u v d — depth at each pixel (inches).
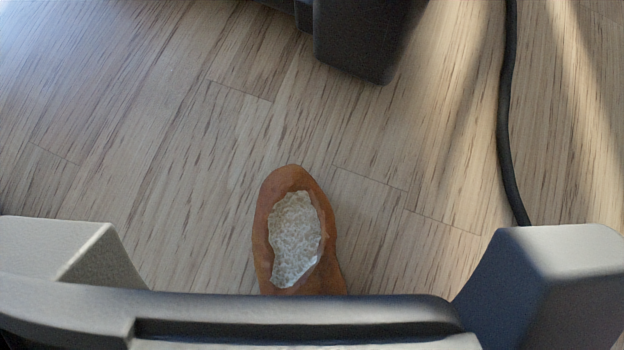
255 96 6.85
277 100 6.84
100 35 7.19
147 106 6.70
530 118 6.93
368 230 6.13
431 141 6.69
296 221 5.31
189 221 6.06
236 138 6.56
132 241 5.90
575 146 6.78
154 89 6.82
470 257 6.04
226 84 6.90
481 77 7.18
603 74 7.39
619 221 6.32
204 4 7.50
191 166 6.37
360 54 5.59
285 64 7.09
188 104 6.74
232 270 5.84
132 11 7.40
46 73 6.87
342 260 5.96
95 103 6.68
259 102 6.81
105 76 6.88
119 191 6.17
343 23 5.03
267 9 7.50
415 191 6.38
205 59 7.06
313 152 6.53
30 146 6.35
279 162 6.45
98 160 6.33
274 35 7.30
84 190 6.14
